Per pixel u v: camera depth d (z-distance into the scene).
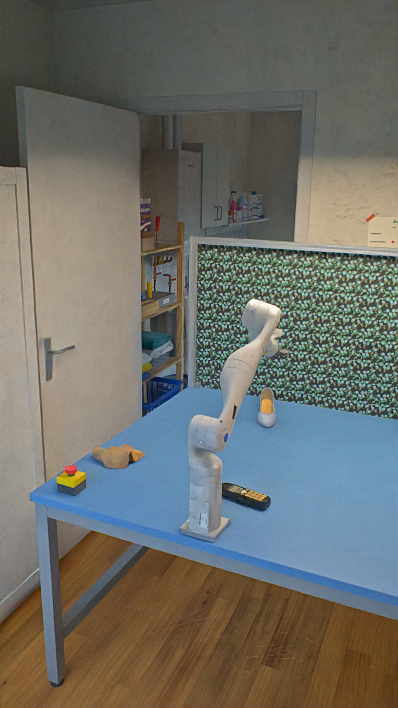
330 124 2.653
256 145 6.066
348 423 2.523
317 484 2.004
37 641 2.335
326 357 2.635
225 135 5.436
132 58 2.934
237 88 2.773
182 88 2.874
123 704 2.057
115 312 3.031
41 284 2.447
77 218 2.625
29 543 2.493
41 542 1.963
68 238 2.581
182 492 1.937
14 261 2.196
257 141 6.052
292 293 2.629
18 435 2.340
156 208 4.117
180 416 2.569
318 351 2.644
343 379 2.626
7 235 2.143
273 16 2.633
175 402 2.731
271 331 1.791
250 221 5.614
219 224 4.825
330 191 2.725
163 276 4.592
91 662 2.238
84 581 2.696
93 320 2.848
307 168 2.729
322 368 2.655
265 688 2.134
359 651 2.312
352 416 2.600
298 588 1.584
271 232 6.229
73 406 2.778
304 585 1.574
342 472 2.090
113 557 2.874
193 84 2.848
